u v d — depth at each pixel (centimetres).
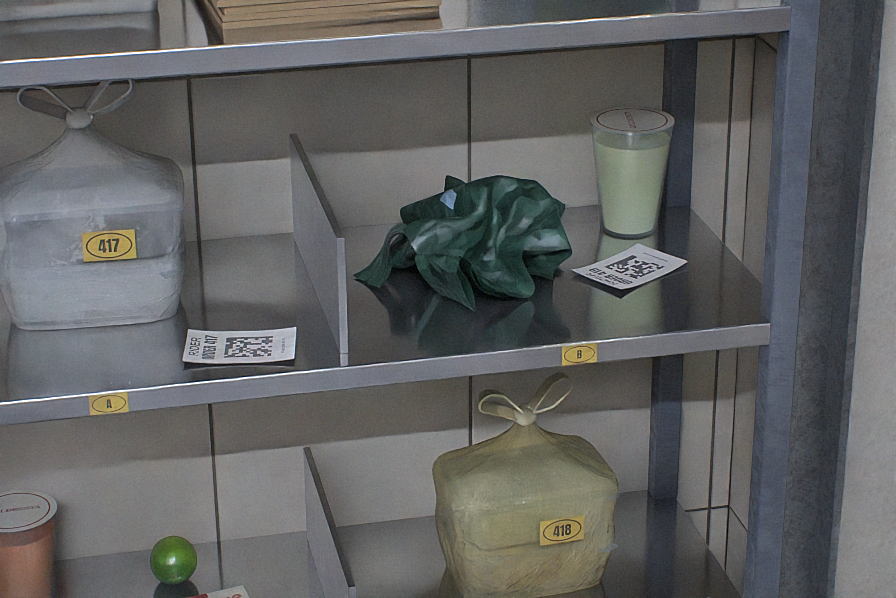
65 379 180.4
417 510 232.3
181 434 221.4
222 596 214.7
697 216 216.8
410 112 212.0
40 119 203.4
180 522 225.9
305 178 197.5
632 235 211.8
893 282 198.7
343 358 184.0
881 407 204.5
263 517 228.1
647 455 236.4
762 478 197.6
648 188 208.7
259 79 206.8
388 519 231.9
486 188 199.3
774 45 212.2
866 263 197.1
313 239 196.0
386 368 183.4
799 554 211.3
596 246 209.0
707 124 220.5
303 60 169.6
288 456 225.6
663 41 215.4
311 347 186.3
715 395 235.3
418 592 216.4
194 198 210.7
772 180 186.4
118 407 178.9
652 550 224.2
